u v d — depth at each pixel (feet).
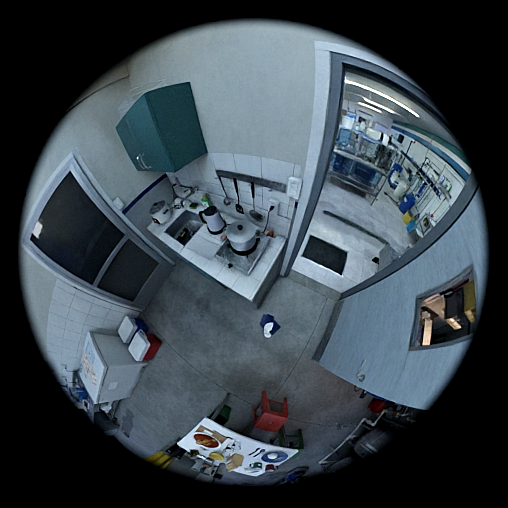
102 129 1.169
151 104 0.933
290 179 2.170
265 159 2.187
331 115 1.022
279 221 3.366
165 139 1.620
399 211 7.958
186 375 4.037
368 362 1.614
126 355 3.301
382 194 9.110
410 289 1.504
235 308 5.554
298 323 5.040
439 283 0.778
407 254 2.021
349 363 2.157
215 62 0.663
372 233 7.009
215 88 1.182
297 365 4.159
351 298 4.048
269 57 0.515
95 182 1.949
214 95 1.320
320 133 1.315
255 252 3.328
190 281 6.287
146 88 1.029
